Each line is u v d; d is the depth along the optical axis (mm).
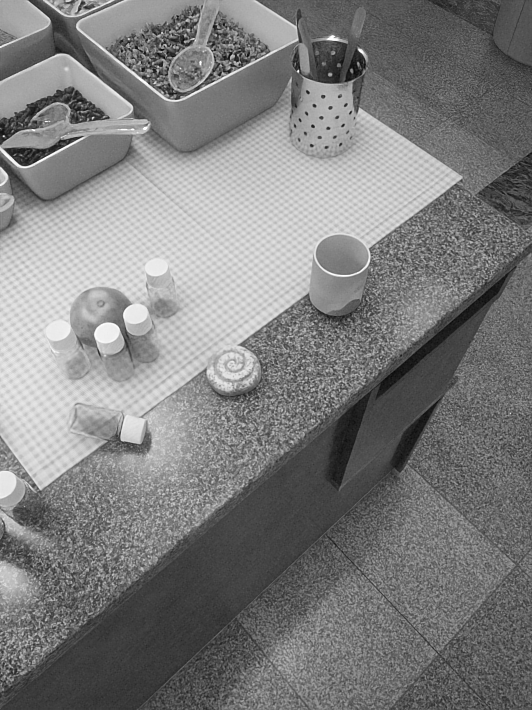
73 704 903
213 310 825
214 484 701
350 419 916
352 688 1393
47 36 958
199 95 875
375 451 1139
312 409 752
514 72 2569
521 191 2210
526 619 1471
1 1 1055
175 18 1046
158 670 1200
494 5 2827
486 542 1564
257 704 1375
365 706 1374
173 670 1324
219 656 1424
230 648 1433
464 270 866
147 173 959
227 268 863
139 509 686
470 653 1432
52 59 964
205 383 769
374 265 869
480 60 2610
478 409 1758
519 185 2226
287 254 877
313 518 1277
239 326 812
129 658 957
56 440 726
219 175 958
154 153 983
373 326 815
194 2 1070
